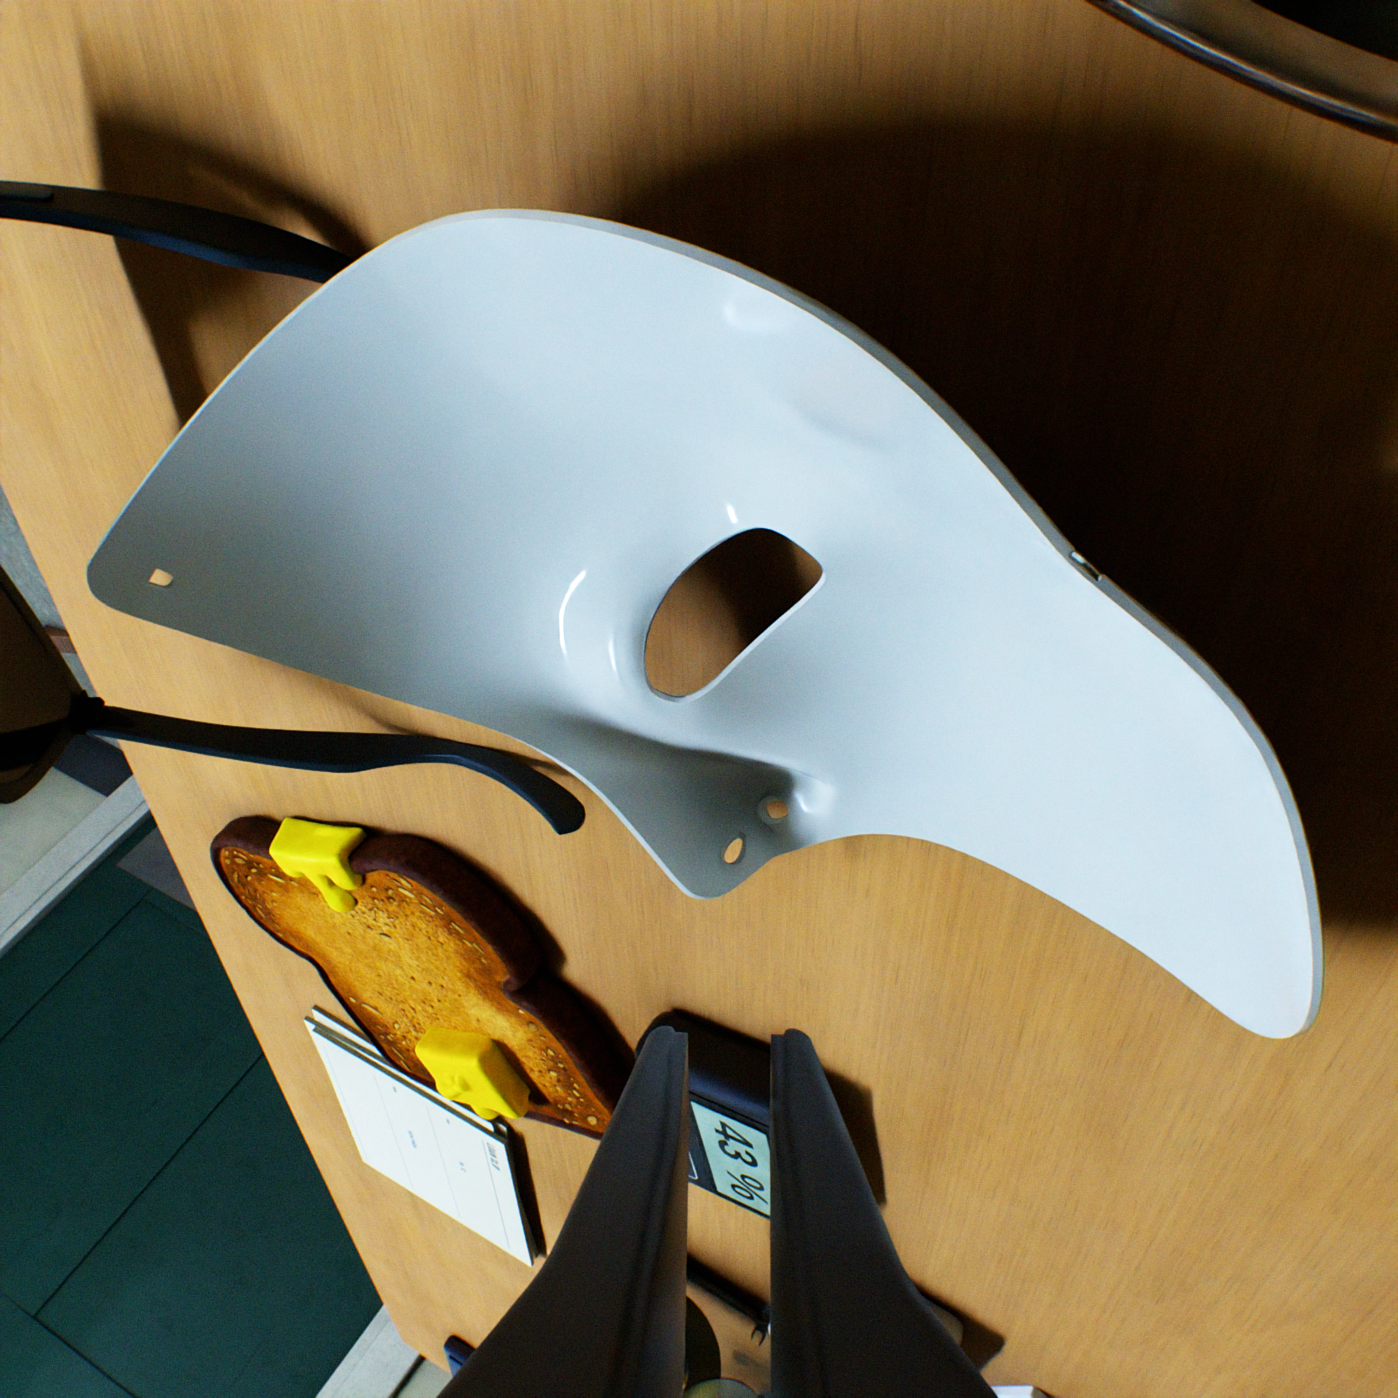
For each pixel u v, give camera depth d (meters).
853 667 0.230
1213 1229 0.293
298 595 0.234
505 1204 0.520
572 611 0.234
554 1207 0.511
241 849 0.417
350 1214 0.683
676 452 0.212
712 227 0.197
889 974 0.295
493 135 0.207
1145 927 0.225
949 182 0.174
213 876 0.476
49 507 0.362
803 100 0.177
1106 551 0.197
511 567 0.235
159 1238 2.178
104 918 2.592
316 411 0.214
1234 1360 0.324
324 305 0.197
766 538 0.231
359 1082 0.518
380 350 0.205
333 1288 2.116
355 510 0.227
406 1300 0.742
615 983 0.367
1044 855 0.236
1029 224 0.172
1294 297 0.160
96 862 2.674
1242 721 0.153
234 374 0.206
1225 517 0.183
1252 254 0.159
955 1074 0.307
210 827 0.448
